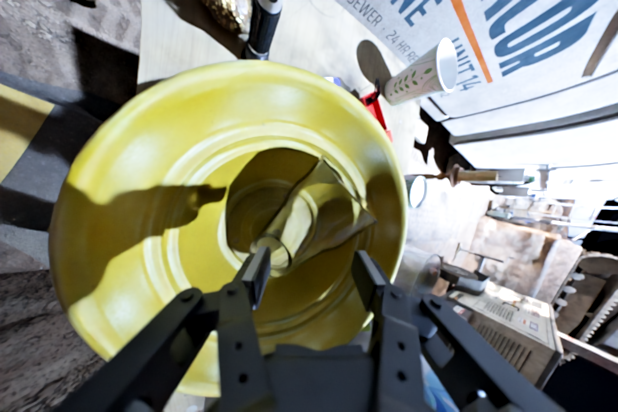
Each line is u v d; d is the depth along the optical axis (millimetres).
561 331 2633
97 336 78
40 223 385
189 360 55
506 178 1258
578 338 2484
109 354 81
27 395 400
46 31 471
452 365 51
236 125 126
